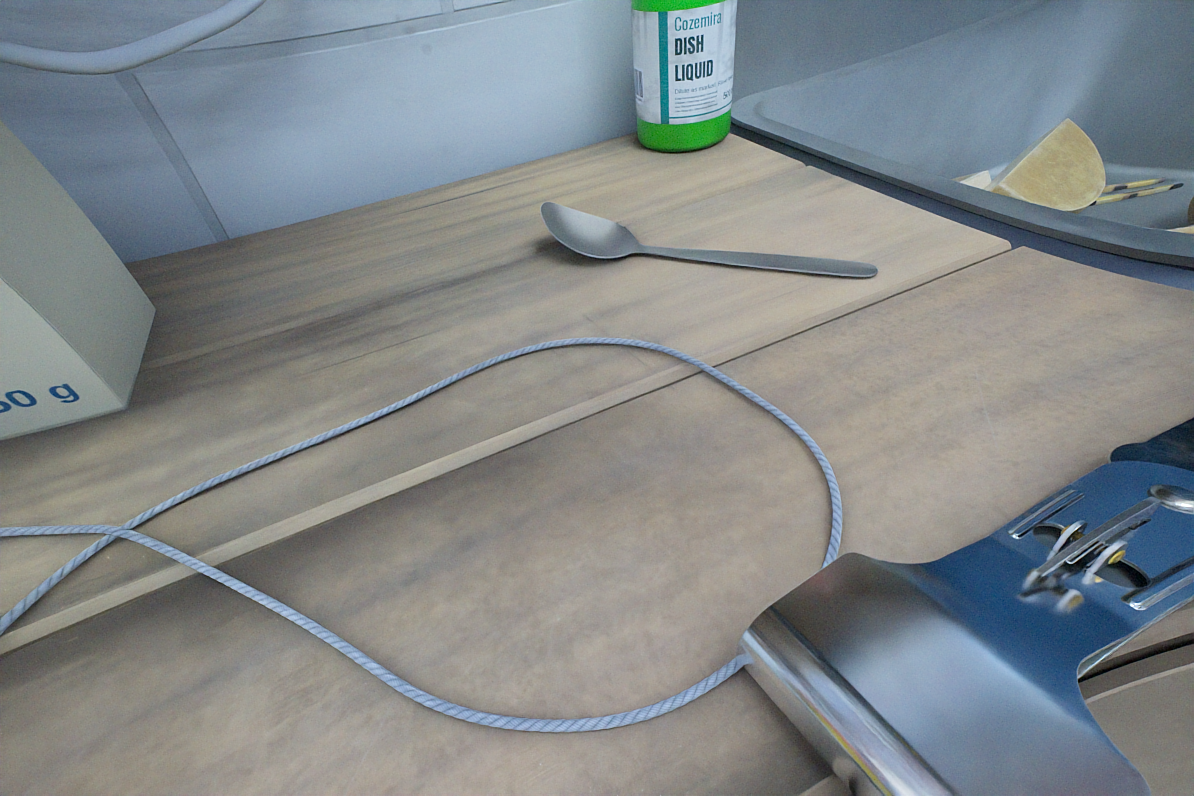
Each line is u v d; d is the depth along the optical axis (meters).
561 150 0.534
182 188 0.437
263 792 0.164
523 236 0.398
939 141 0.660
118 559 0.229
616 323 0.310
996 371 0.252
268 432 0.274
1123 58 0.658
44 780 0.179
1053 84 0.682
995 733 0.134
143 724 0.183
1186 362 0.247
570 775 0.157
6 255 0.266
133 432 0.284
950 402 0.242
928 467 0.219
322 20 0.420
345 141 0.462
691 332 0.296
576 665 0.178
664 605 0.189
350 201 0.485
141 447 0.275
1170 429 0.211
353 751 0.168
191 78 0.410
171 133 0.420
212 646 0.197
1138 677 0.167
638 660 0.177
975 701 0.138
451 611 0.196
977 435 0.228
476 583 0.202
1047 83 0.680
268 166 0.450
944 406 0.240
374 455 0.255
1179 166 0.643
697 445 0.238
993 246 0.324
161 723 0.182
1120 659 0.175
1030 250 0.317
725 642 0.178
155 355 0.333
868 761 0.134
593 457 0.240
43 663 0.203
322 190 0.473
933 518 0.203
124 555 0.230
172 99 0.411
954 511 0.204
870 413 0.242
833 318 0.297
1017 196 0.569
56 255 0.296
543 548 0.210
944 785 0.128
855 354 0.270
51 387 0.284
